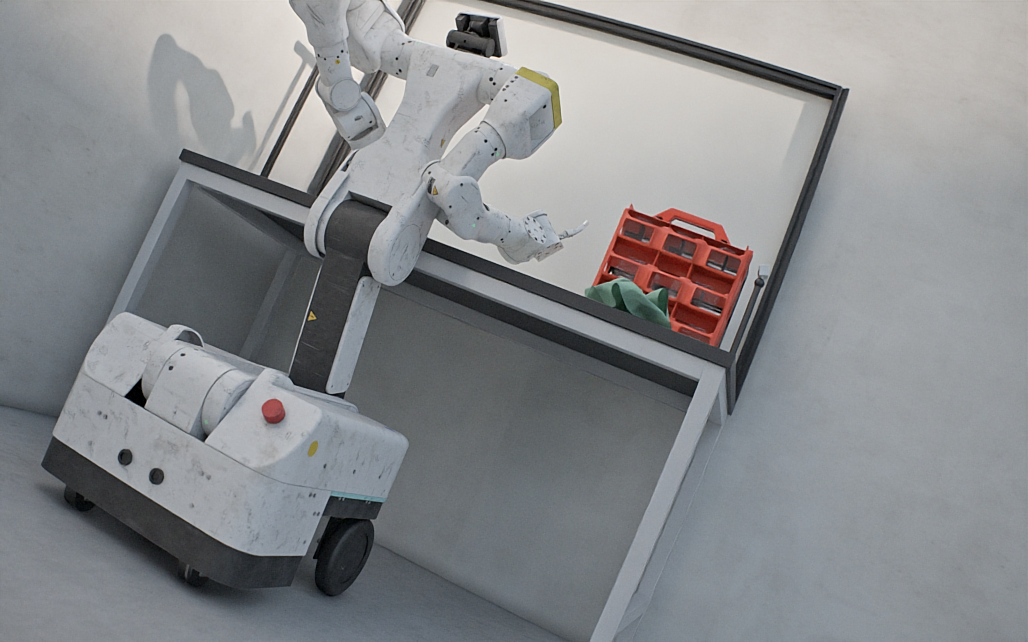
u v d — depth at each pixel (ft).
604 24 9.358
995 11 8.508
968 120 8.350
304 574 6.388
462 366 9.234
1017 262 7.914
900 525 7.704
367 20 6.549
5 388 6.894
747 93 8.900
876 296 8.239
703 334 7.388
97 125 6.859
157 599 4.382
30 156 6.351
